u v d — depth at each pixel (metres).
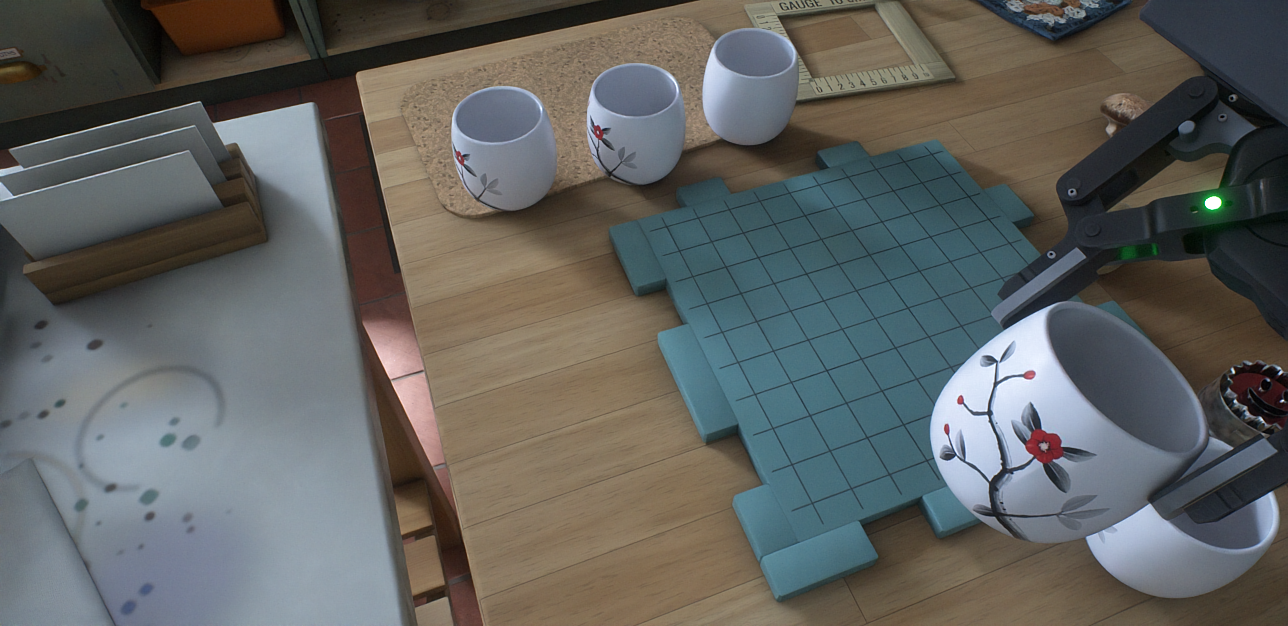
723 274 0.539
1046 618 0.412
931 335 0.507
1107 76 0.695
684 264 0.544
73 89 1.763
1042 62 0.707
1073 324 0.291
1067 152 0.633
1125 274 0.555
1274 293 0.241
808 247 0.554
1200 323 0.529
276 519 0.465
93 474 0.482
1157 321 0.530
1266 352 0.515
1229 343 0.519
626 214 0.590
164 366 0.530
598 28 0.738
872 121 0.656
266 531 0.460
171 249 0.568
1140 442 0.239
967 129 0.650
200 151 0.565
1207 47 0.205
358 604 0.435
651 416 0.484
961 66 0.703
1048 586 0.422
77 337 0.545
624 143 0.551
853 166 0.605
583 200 0.599
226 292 0.569
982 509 0.278
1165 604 0.416
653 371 0.505
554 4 2.053
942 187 0.591
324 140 0.682
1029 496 0.261
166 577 0.444
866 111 0.664
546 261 0.561
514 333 0.523
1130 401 0.293
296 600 0.436
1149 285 0.549
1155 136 0.272
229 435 0.498
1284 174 0.240
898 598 0.418
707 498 0.452
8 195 0.630
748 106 0.580
